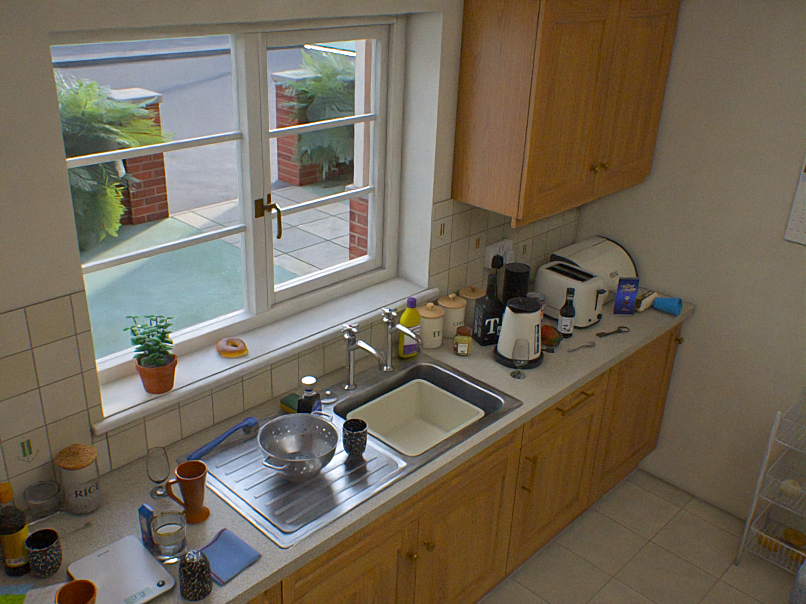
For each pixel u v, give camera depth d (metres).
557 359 2.835
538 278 3.133
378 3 2.334
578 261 3.257
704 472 3.507
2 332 1.820
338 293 2.847
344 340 2.530
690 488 3.581
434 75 2.642
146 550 1.869
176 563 1.858
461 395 2.702
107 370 2.251
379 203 2.887
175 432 2.288
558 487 2.979
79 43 1.903
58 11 1.691
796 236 2.939
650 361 3.248
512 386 2.652
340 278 2.865
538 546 3.019
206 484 2.123
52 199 1.813
